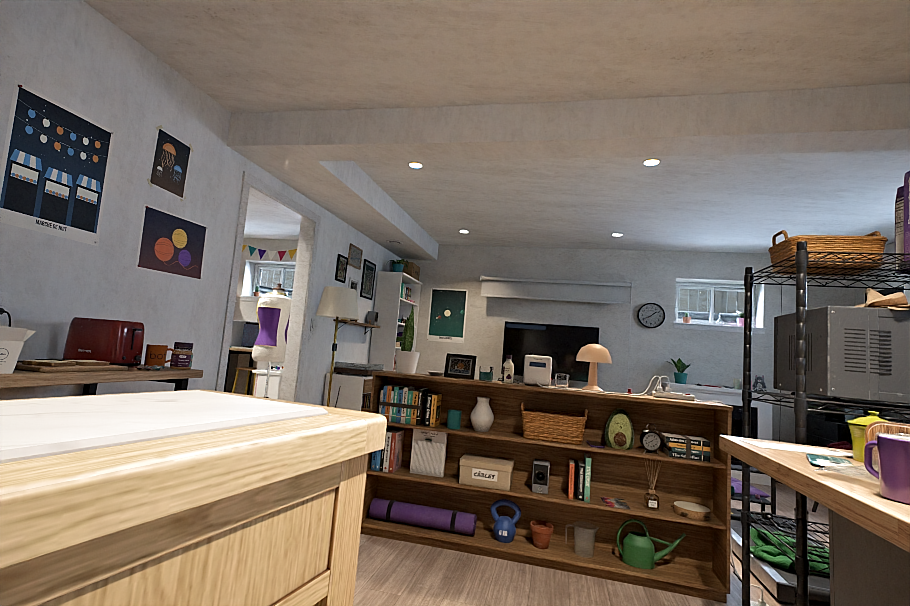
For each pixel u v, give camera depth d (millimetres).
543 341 5793
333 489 865
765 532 2758
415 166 3717
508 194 4192
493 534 2725
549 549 2583
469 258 6257
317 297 4305
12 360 1486
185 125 2745
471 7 1980
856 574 1195
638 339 5683
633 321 5719
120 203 2380
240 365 6817
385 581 2243
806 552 1364
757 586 2356
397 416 2807
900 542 673
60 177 2103
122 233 2398
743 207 4065
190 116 2778
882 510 710
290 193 3797
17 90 1936
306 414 872
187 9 2155
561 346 5740
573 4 1920
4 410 675
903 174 3235
